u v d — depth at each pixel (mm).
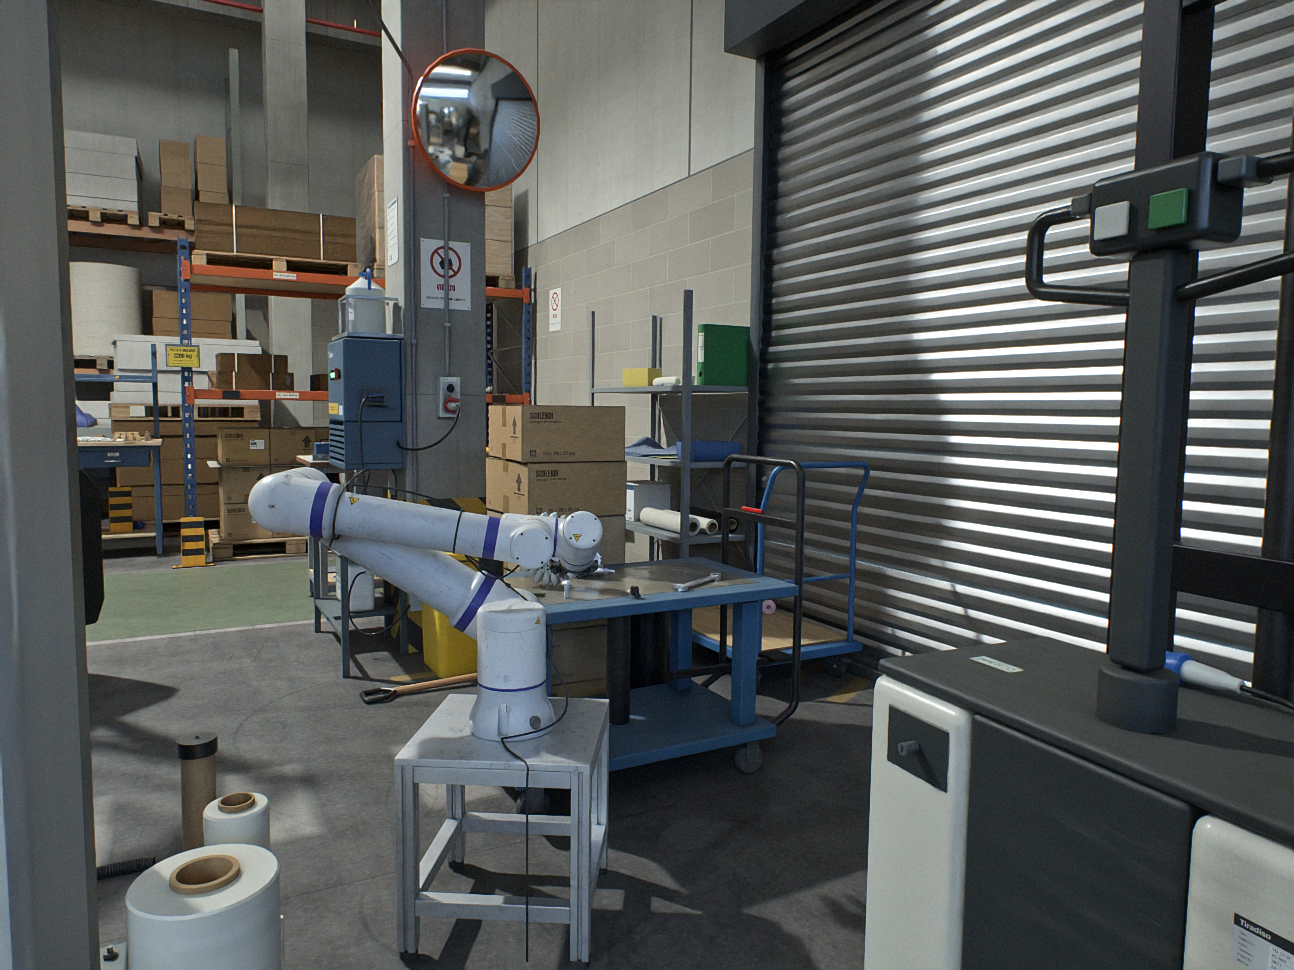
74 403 1390
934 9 3524
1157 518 1167
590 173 6483
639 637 3315
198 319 9672
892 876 1484
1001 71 3239
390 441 4024
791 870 2255
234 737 3111
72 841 65
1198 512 2621
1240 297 2527
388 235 4246
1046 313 3086
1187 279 1152
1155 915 1059
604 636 3180
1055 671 1457
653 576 2901
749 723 2820
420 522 1944
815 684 3784
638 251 5858
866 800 2665
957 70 3436
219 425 7945
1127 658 1204
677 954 1903
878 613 3818
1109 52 2866
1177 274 1143
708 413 5152
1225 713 1262
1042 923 1213
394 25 4021
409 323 4047
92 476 9290
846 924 2021
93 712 3345
